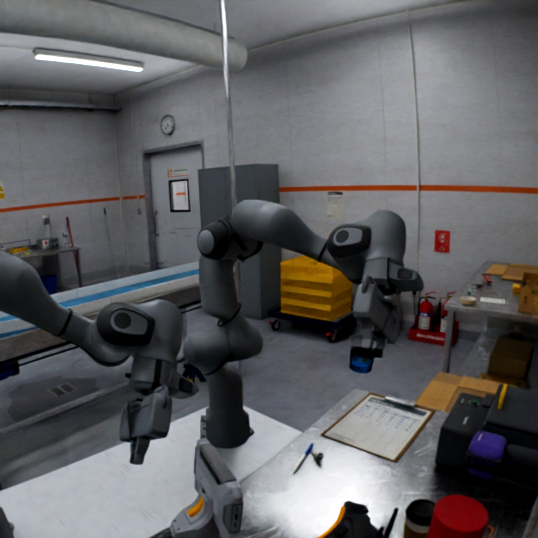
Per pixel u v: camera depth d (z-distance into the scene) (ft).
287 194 16.438
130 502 3.625
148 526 3.313
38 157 20.247
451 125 11.539
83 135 21.854
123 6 10.580
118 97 22.599
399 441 3.440
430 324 12.905
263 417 4.982
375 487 2.922
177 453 4.371
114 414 9.966
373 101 13.153
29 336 7.369
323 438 3.661
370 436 3.579
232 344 4.221
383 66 12.582
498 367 8.469
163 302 2.821
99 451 8.439
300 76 14.842
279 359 12.633
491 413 2.758
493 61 10.110
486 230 11.478
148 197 22.575
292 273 14.368
